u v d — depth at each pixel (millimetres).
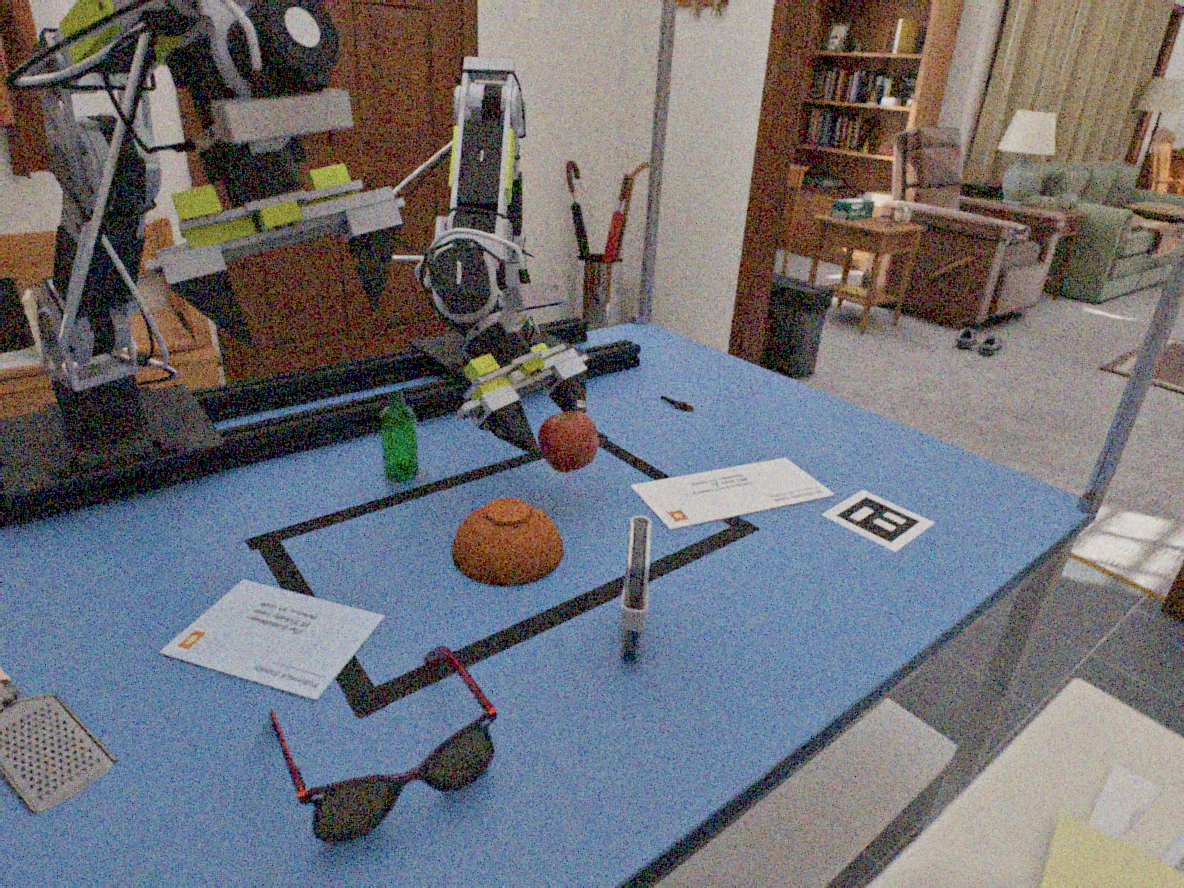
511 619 697
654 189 1426
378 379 1175
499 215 864
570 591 739
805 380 3291
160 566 741
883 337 3923
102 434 862
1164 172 6901
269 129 488
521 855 485
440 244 802
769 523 871
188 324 2303
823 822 1058
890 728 1223
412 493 893
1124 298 5045
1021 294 4126
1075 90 5359
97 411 850
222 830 488
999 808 352
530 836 498
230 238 553
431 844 489
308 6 497
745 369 1332
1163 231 5073
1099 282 4773
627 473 964
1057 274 4822
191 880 456
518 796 526
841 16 5265
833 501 924
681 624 702
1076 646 1764
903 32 4694
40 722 550
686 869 986
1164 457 2752
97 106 2064
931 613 733
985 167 5000
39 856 462
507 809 516
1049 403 3191
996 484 984
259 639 652
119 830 483
